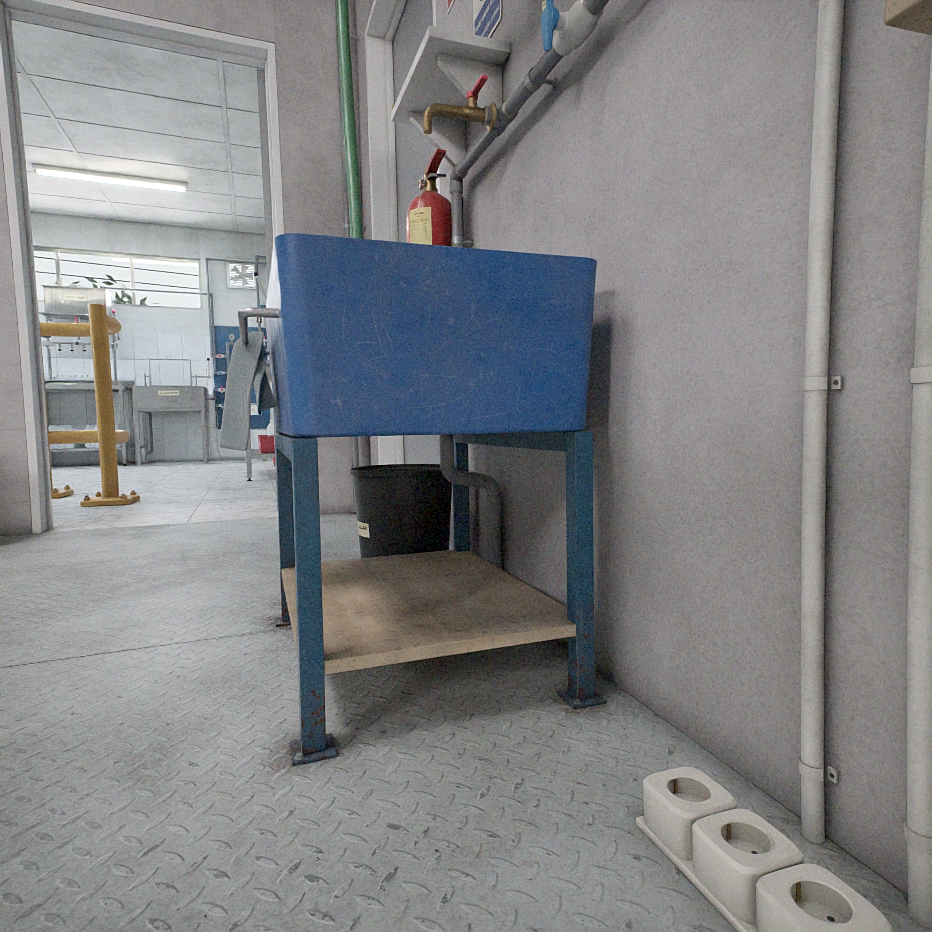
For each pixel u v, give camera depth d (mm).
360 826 636
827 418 592
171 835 633
